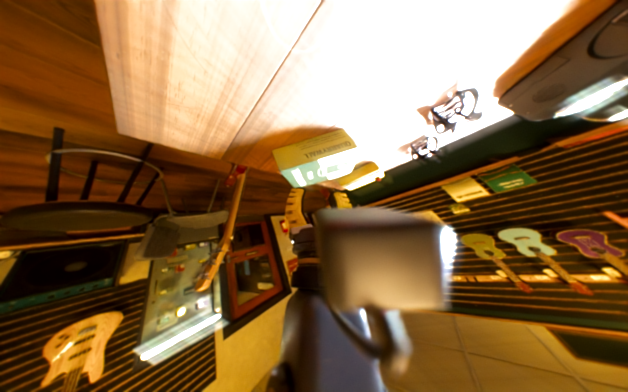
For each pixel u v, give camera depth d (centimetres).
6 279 87.1
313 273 8.3
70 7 35.7
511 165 112.2
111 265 116.5
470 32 13.6
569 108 19.1
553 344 120.7
